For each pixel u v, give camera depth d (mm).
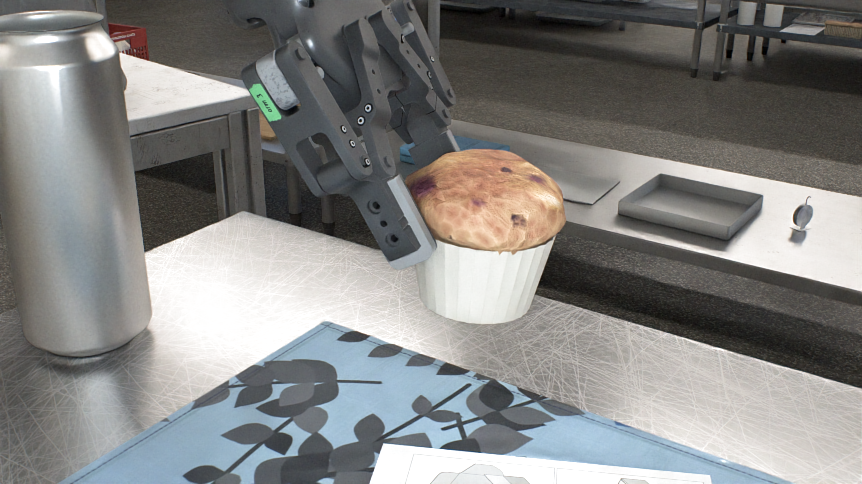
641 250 2260
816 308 2453
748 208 2439
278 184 3324
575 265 2697
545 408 427
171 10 6883
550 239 403
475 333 495
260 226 632
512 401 432
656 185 2585
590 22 6379
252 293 537
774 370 461
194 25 6299
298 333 493
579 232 2343
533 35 6042
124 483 374
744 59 5418
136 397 434
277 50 341
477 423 416
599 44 5784
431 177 391
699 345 484
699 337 2302
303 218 3021
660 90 4684
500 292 395
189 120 932
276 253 590
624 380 452
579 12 5192
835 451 399
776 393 442
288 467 385
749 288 2563
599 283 2586
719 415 424
